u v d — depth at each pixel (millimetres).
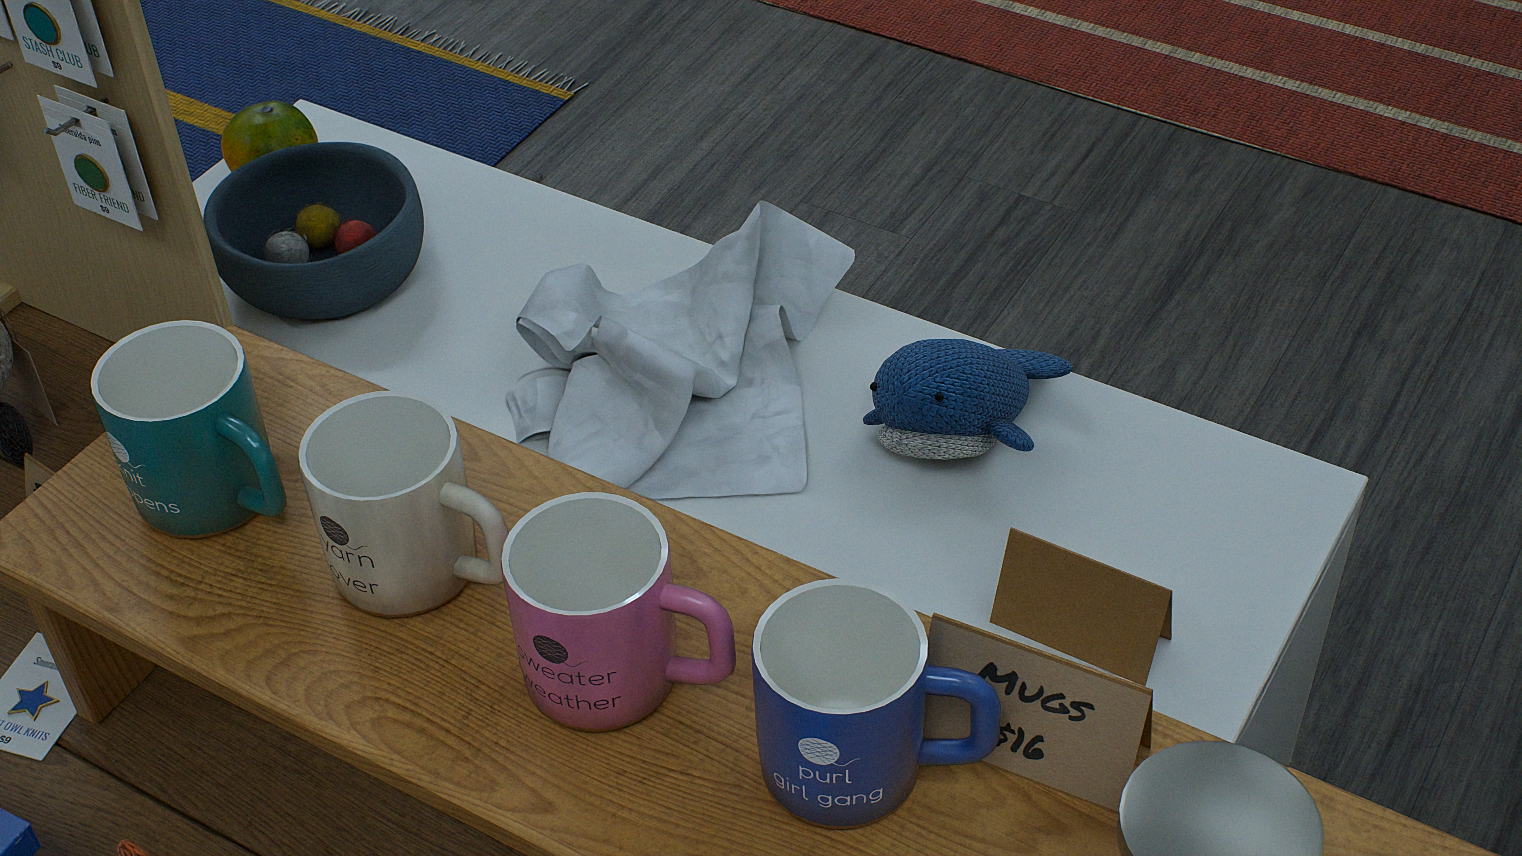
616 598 1008
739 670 997
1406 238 2701
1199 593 1289
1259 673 1239
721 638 930
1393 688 2138
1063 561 1228
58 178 1313
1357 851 910
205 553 1065
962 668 933
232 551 1065
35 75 1247
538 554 967
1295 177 2808
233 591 1044
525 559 958
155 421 1004
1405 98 2934
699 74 3036
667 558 927
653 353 1351
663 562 924
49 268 1398
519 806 940
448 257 1564
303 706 987
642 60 3068
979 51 3054
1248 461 1376
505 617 1026
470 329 1500
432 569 1005
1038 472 1373
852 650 945
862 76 3021
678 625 1019
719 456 1389
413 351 1483
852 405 1428
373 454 1040
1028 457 1384
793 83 3012
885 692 955
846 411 1423
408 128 2942
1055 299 2626
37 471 1233
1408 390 2480
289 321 1512
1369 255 2676
